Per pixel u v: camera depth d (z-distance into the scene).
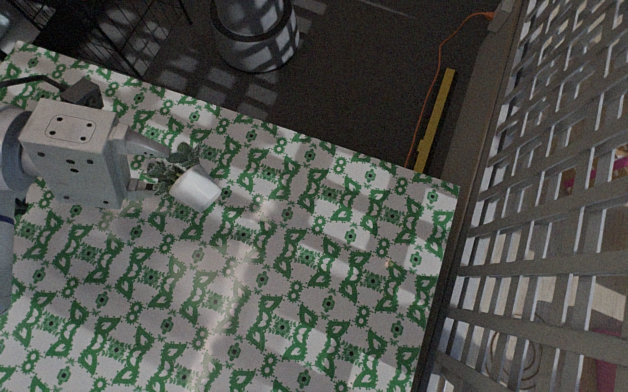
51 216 0.699
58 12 1.541
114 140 0.355
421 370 0.878
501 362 0.593
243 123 0.762
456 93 1.623
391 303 0.661
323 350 0.636
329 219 0.705
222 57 1.635
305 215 0.706
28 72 0.791
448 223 0.706
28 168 0.369
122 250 0.682
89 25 1.673
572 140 1.071
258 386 0.618
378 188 0.724
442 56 1.679
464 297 0.882
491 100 1.125
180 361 0.628
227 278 0.670
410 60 1.670
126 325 0.644
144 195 0.464
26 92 0.776
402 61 1.668
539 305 0.933
